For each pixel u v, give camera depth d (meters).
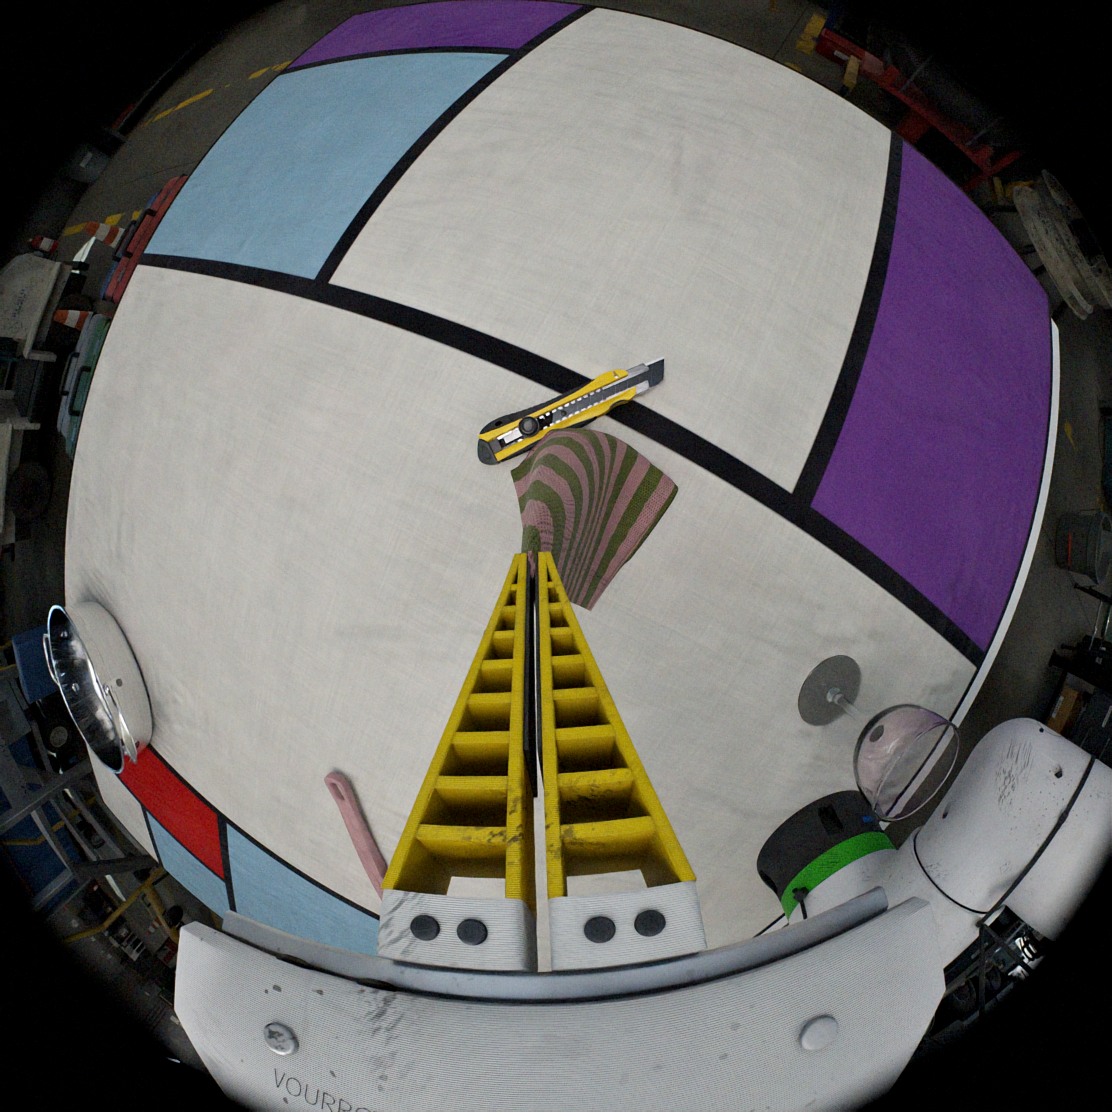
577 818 0.075
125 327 0.316
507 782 0.068
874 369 0.280
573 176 0.273
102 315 0.641
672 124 0.252
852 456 0.295
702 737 0.339
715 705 0.334
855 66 0.529
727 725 0.336
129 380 0.327
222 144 0.263
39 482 1.148
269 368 0.316
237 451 0.329
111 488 0.351
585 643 0.099
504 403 0.309
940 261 0.245
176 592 0.360
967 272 0.240
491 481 0.319
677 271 0.283
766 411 0.296
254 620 0.354
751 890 0.369
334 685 0.356
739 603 0.320
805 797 0.344
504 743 0.076
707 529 0.313
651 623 0.327
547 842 0.057
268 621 0.352
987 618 0.301
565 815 0.073
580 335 0.298
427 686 0.348
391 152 0.273
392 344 0.307
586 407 0.298
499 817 0.073
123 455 0.342
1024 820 0.100
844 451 0.295
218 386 0.321
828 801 0.333
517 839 0.057
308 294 0.303
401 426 0.317
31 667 0.460
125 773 0.448
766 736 0.335
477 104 0.258
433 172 0.277
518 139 0.267
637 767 0.068
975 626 0.304
